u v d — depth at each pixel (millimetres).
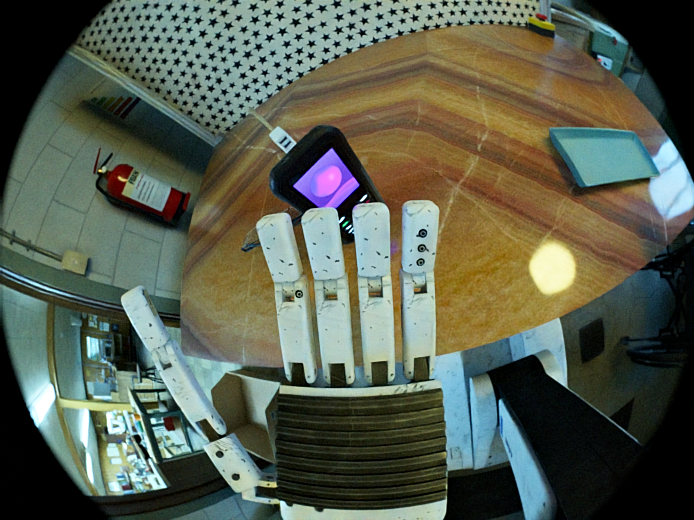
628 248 78
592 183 102
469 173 193
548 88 148
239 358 270
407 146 236
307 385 91
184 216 786
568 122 132
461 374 483
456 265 180
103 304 362
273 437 786
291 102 418
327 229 76
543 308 131
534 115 161
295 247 87
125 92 336
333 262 83
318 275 87
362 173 159
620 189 86
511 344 535
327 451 59
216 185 463
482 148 191
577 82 109
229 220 371
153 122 571
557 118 142
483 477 496
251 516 384
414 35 322
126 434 1997
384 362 90
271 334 253
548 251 139
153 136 589
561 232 134
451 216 193
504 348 559
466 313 166
